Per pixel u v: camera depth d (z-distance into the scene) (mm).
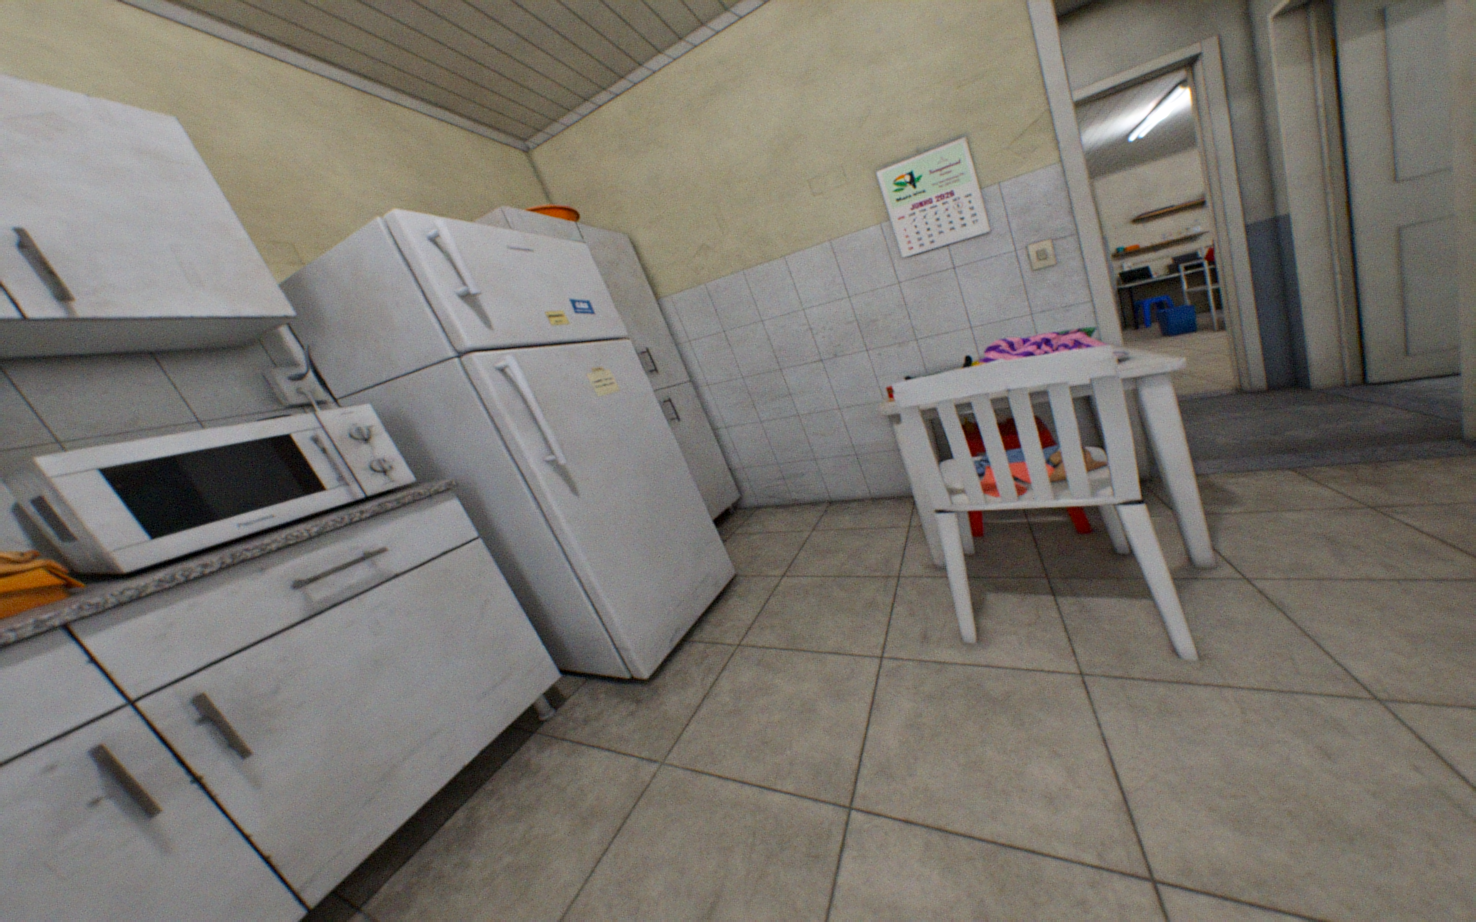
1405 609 928
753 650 1291
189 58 1256
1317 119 1963
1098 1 2181
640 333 2091
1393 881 558
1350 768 683
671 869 767
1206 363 3344
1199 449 1913
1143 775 739
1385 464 1470
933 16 1516
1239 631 970
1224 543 1269
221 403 1144
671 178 2050
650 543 1356
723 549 1678
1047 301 1680
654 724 1101
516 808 958
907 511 1988
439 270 1000
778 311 2083
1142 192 5974
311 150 1457
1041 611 1173
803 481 2358
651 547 1356
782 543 1965
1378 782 658
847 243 1868
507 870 831
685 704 1143
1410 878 557
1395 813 620
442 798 1030
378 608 913
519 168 2206
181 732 676
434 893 821
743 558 1908
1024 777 780
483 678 1048
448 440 1169
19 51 1011
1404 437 1612
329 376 1274
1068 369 830
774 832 787
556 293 1281
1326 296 2144
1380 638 878
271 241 1311
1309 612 976
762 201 1936
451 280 1019
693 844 799
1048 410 1808
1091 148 4668
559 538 1140
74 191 825
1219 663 906
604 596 1166
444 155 1869
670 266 2207
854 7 1587
